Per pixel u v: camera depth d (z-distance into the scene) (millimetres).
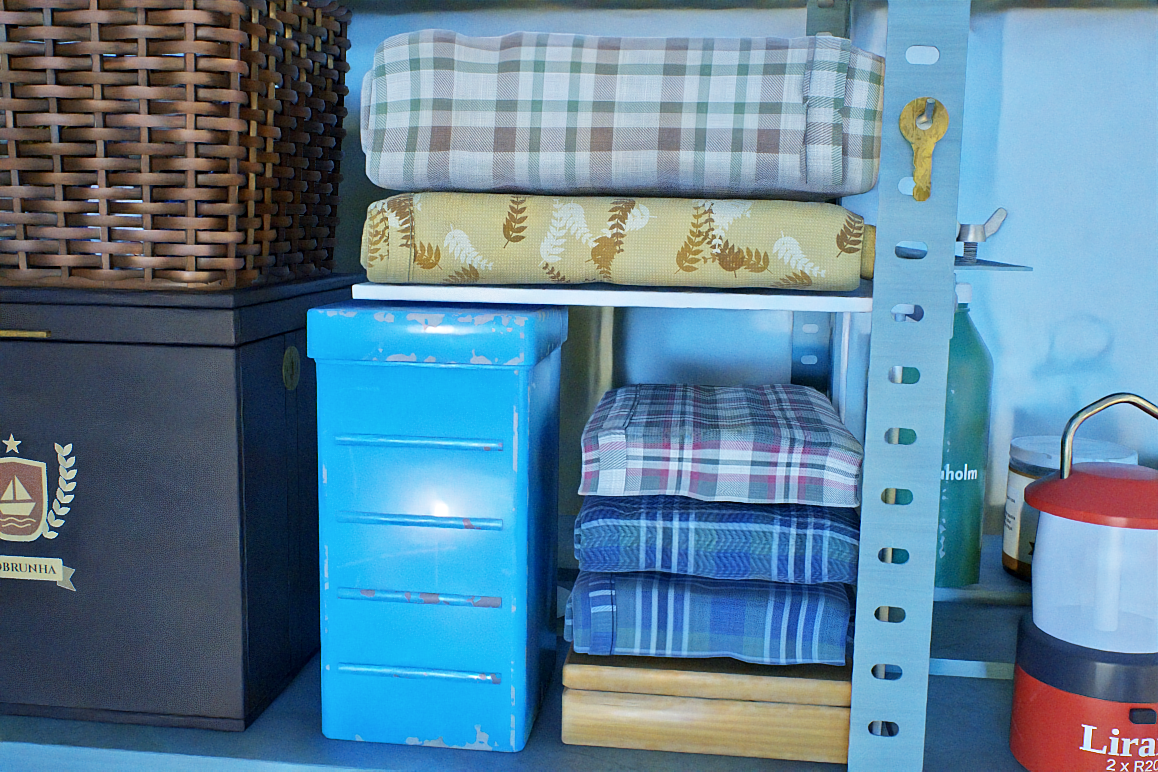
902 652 624
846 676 692
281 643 774
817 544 684
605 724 703
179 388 690
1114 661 640
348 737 708
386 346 666
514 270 684
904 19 579
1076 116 1279
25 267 708
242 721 717
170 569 707
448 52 673
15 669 730
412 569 687
